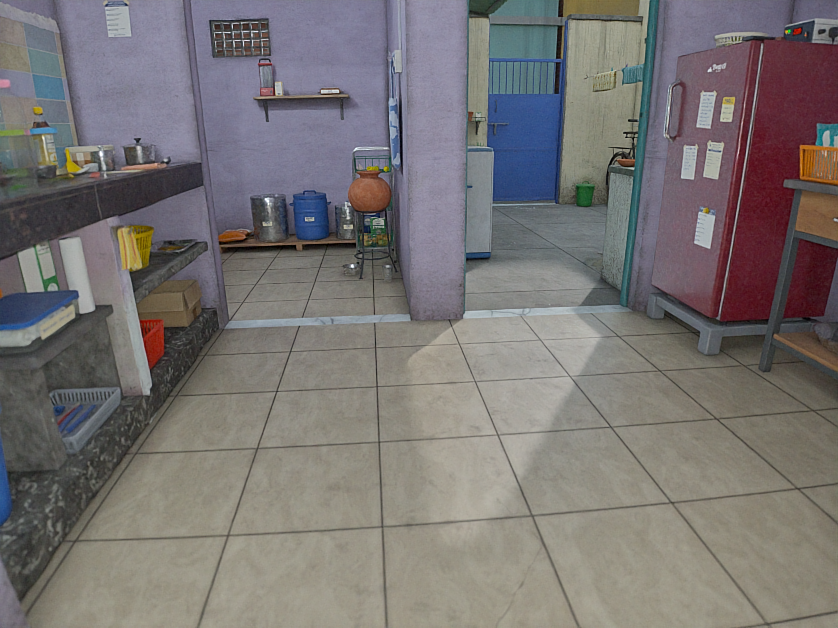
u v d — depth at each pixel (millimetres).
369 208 3503
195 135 2426
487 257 4103
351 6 4302
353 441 1735
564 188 6990
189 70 2331
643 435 1732
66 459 1427
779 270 2037
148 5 2227
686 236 2424
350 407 1950
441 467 1593
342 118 4591
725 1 2409
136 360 1765
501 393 2034
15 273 1626
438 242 2696
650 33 2518
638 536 1296
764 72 1941
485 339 2558
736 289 2239
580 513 1384
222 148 4593
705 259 2287
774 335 2089
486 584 1170
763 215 2136
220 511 1412
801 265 2228
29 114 2019
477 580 1181
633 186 2796
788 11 2443
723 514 1357
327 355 2406
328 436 1765
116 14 2225
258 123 4549
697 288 2357
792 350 1989
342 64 4448
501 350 2429
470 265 3943
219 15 4237
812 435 1692
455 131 2520
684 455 1617
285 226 4592
